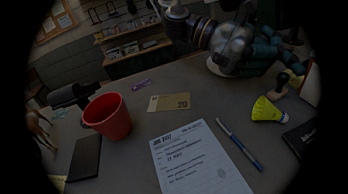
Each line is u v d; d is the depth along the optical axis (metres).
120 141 0.335
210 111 0.348
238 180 0.217
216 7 0.954
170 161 0.271
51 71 2.184
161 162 0.273
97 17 1.910
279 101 0.320
